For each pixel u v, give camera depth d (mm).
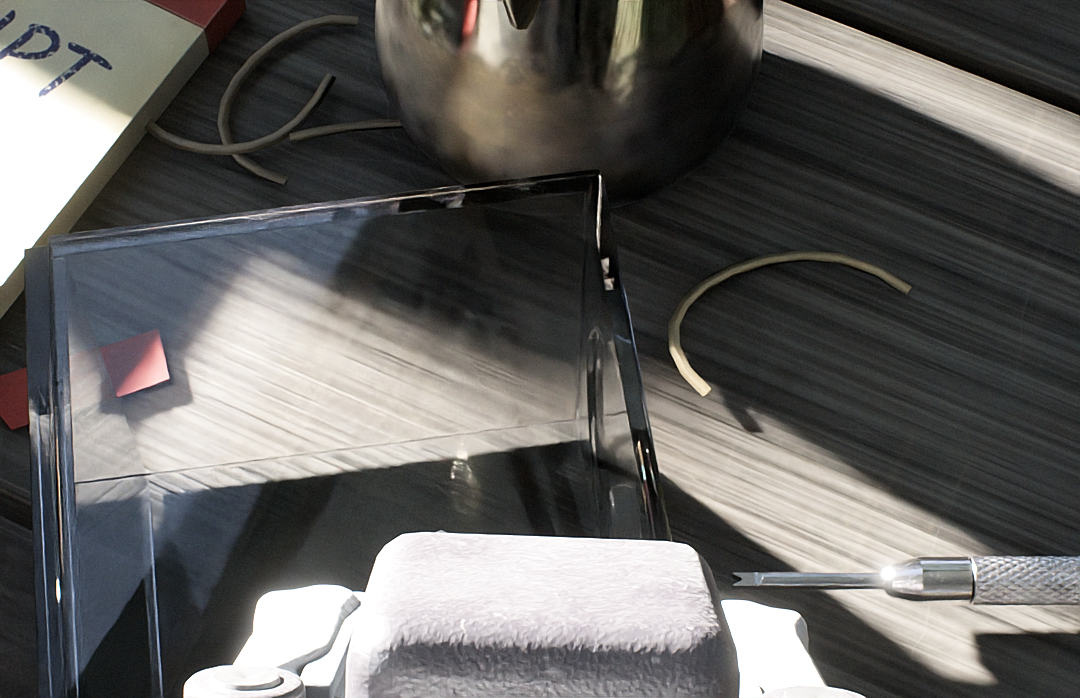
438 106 345
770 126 383
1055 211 374
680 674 118
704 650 119
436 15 329
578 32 319
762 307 364
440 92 342
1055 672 333
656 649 119
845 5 396
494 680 118
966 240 371
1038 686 332
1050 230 372
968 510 346
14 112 372
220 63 389
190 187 375
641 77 330
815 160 379
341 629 227
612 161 345
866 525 345
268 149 379
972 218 373
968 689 331
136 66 377
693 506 346
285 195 375
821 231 372
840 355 360
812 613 337
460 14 324
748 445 352
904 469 350
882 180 377
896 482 349
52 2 384
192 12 383
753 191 376
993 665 333
